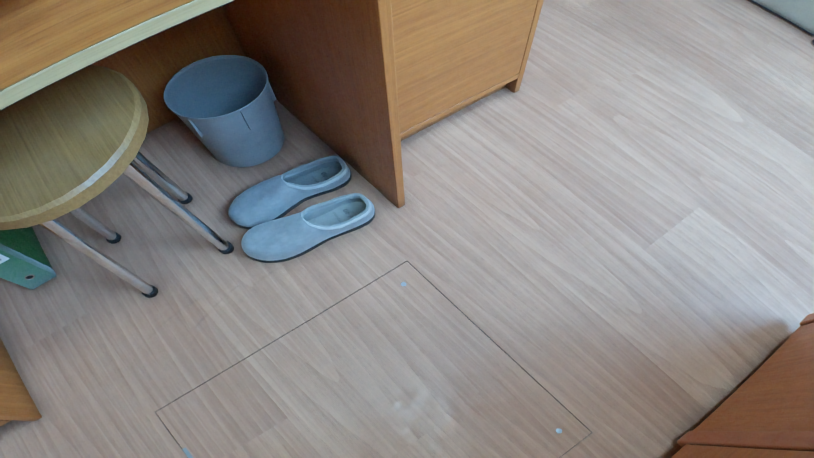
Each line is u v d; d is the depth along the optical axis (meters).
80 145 0.595
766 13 1.394
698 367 0.881
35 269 0.933
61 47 0.353
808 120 1.174
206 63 0.993
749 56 1.290
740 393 0.785
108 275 0.992
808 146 1.132
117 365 0.899
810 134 1.151
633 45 1.304
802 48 1.314
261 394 0.874
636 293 0.957
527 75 1.245
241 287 0.977
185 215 0.839
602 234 1.021
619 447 0.816
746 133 1.151
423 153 1.127
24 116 0.624
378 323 0.938
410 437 0.836
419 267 0.993
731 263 0.983
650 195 1.066
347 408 0.862
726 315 0.928
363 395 0.873
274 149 1.111
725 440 0.646
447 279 0.979
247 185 1.094
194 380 0.887
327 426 0.846
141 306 0.958
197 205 1.071
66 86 0.649
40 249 1.009
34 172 0.576
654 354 0.896
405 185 1.086
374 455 0.821
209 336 0.928
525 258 0.998
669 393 0.859
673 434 0.823
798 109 1.192
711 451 0.644
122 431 0.838
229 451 0.824
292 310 0.953
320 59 0.784
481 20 0.876
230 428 0.844
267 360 0.905
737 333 0.910
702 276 0.970
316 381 0.886
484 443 0.828
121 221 1.055
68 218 1.062
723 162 1.108
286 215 1.055
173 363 0.902
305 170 1.069
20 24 0.317
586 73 1.248
